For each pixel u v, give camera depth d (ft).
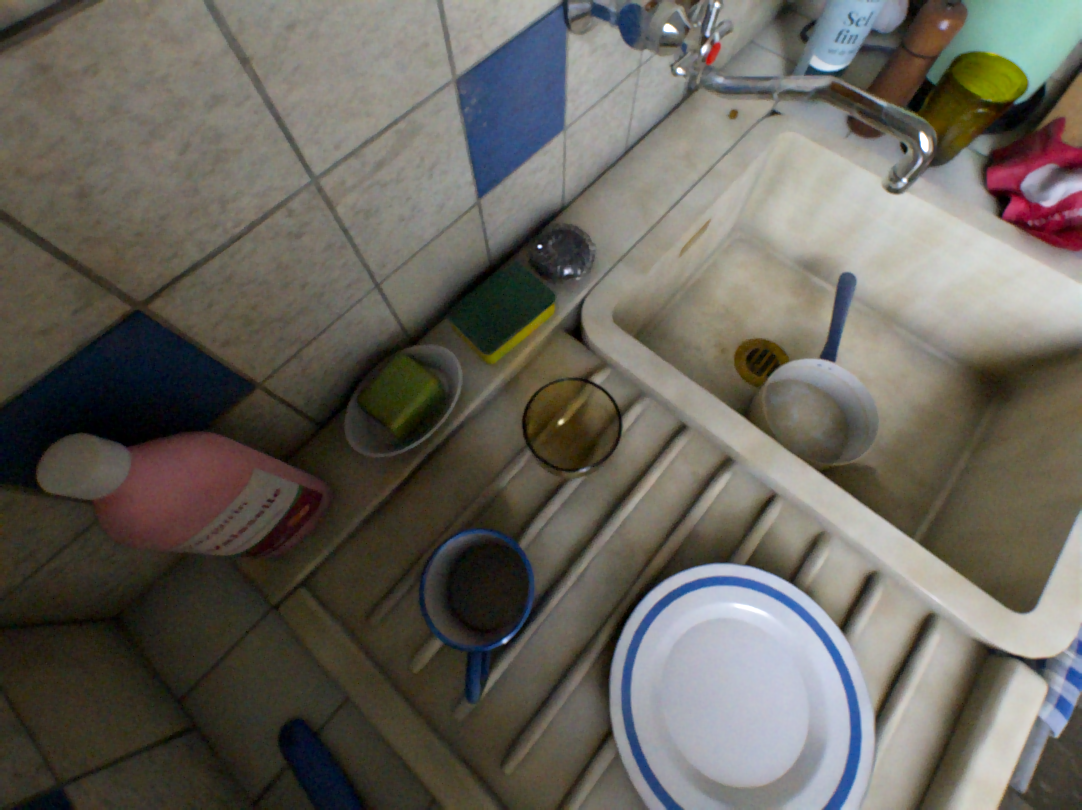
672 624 1.341
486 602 1.390
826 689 1.279
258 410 1.301
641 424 1.654
